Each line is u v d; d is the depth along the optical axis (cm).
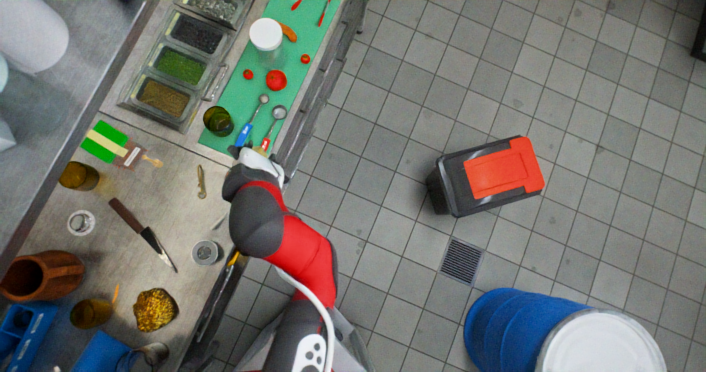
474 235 221.1
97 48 72.5
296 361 58.1
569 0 247.5
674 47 248.1
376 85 229.8
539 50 240.9
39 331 111.2
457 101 232.1
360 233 216.6
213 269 121.0
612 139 235.8
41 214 119.7
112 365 114.4
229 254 122.2
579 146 233.6
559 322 143.0
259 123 128.7
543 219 225.4
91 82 71.5
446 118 230.0
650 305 222.6
